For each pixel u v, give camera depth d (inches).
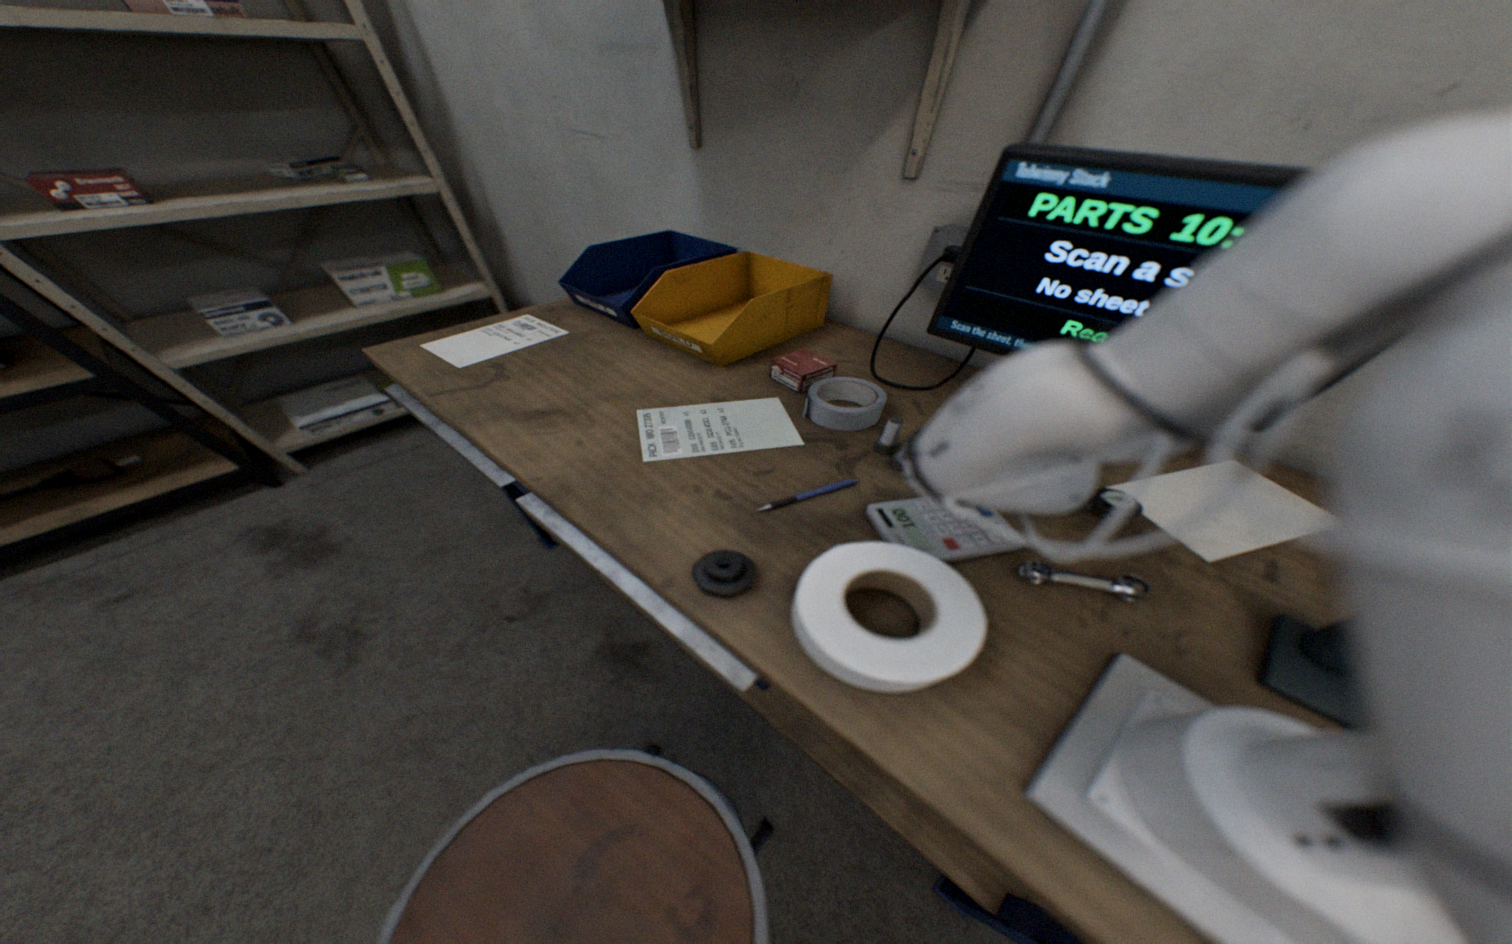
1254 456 7.10
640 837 18.92
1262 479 23.83
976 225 21.30
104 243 53.92
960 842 30.22
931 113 24.50
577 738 42.24
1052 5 19.77
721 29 29.06
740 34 28.54
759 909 17.42
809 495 21.98
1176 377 8.31
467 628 50.20
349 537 59.38
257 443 62.11
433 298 66.21
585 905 17.37
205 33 39.88
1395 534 4.29
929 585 16.40
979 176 25.44
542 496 22.64
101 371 47.52
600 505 21.62
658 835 18.98
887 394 29.47
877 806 31.61
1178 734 12.08
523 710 43.97
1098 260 19.22
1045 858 12.20
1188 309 7.84
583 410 27.48
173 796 38.38
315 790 38.88
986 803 13.10
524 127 47.83
